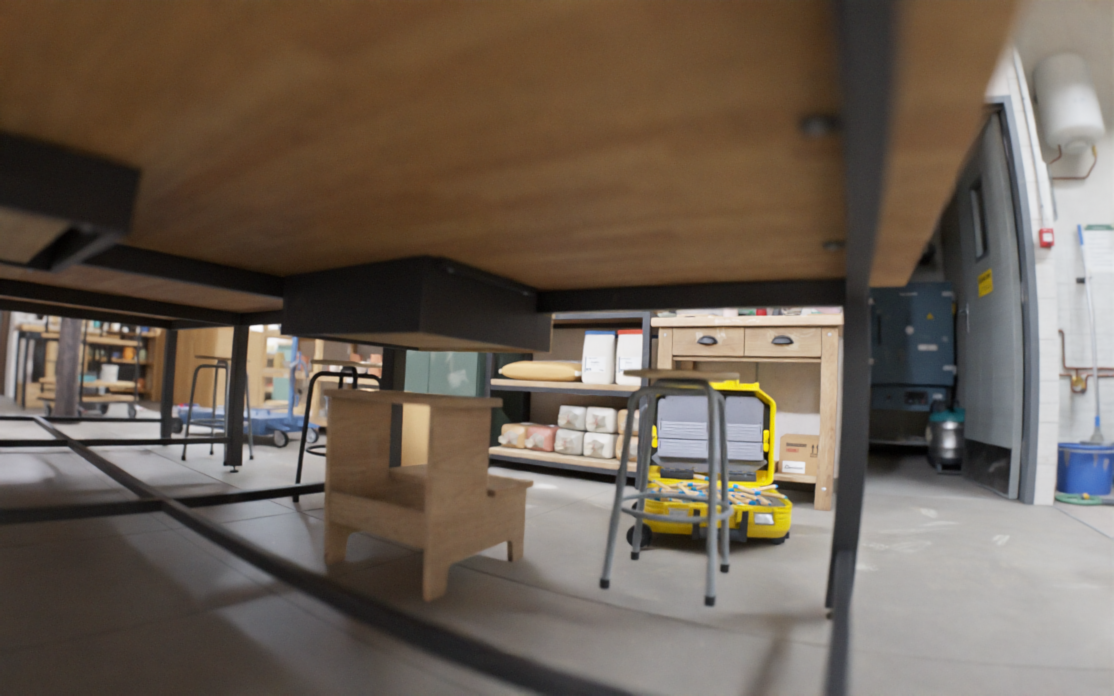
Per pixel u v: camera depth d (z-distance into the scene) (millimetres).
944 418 3154
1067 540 1395
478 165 632
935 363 3734
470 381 3121
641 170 622
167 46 357
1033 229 2064
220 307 2156
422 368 3328
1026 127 2077
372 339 1530
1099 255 2292
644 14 338
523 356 3523
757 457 1914
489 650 601
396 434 1757
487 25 360
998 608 970
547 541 1660
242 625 883
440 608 1088
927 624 948
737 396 2010
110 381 3782
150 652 715
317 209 812
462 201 767
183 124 498
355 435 1378
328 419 1310
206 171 636
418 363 3349
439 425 1160
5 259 768
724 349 2415
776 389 2708
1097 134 2100
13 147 460
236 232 946
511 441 3107
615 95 454
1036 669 685
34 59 337
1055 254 2442
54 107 423
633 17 342
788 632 984
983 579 1164
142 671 656
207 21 333
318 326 1279
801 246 881
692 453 1965
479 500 1295
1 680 514
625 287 1355
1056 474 2361
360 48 387
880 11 224
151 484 1851
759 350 2331
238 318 2329
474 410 1276
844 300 1071
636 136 533
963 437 3075
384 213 832
